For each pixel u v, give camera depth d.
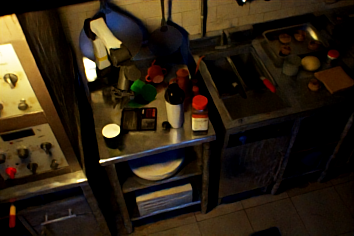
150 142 1.742
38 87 1.201
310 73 1.991
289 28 2.202
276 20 2.216
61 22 2.126
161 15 1.998
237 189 2.299
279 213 2.429
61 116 1.375
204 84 1.982
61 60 1.739
